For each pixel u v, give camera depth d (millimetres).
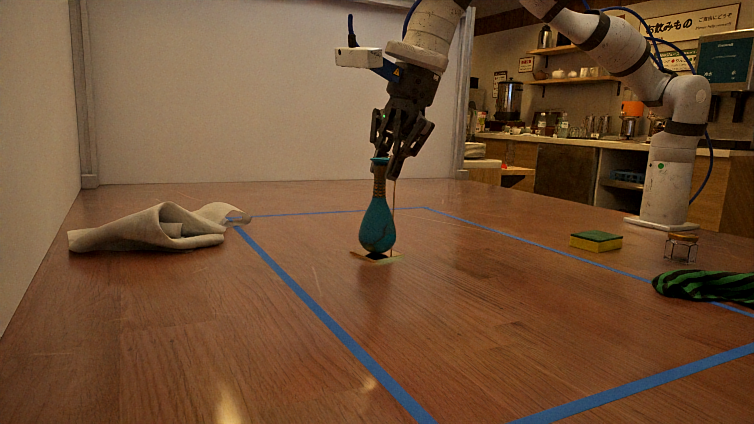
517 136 4474
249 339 477
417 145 726
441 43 712
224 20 1456
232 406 367
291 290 615
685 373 446
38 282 605
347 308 565
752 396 412
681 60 3791
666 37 3887
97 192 1261
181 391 384
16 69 589
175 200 1195
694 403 398
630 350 488
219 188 1413
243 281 641
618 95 4293
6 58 540
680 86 1042
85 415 349
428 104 744
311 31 1580
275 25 1526
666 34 3885
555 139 4081
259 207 1152
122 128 1389
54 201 831
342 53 691
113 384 389
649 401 398
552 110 4547
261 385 397
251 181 1586
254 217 1038
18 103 589
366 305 576
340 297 598
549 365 451
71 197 1081
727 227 3055
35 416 345
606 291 662
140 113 1403
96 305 543
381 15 1679
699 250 915
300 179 1659
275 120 1583
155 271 665
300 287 627
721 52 3040
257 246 812
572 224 1109
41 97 758
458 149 1885
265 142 1581
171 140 1453
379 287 640
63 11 1126
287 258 752
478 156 2631
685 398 405
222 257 742
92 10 1304
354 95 1690
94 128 1325
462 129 1882
